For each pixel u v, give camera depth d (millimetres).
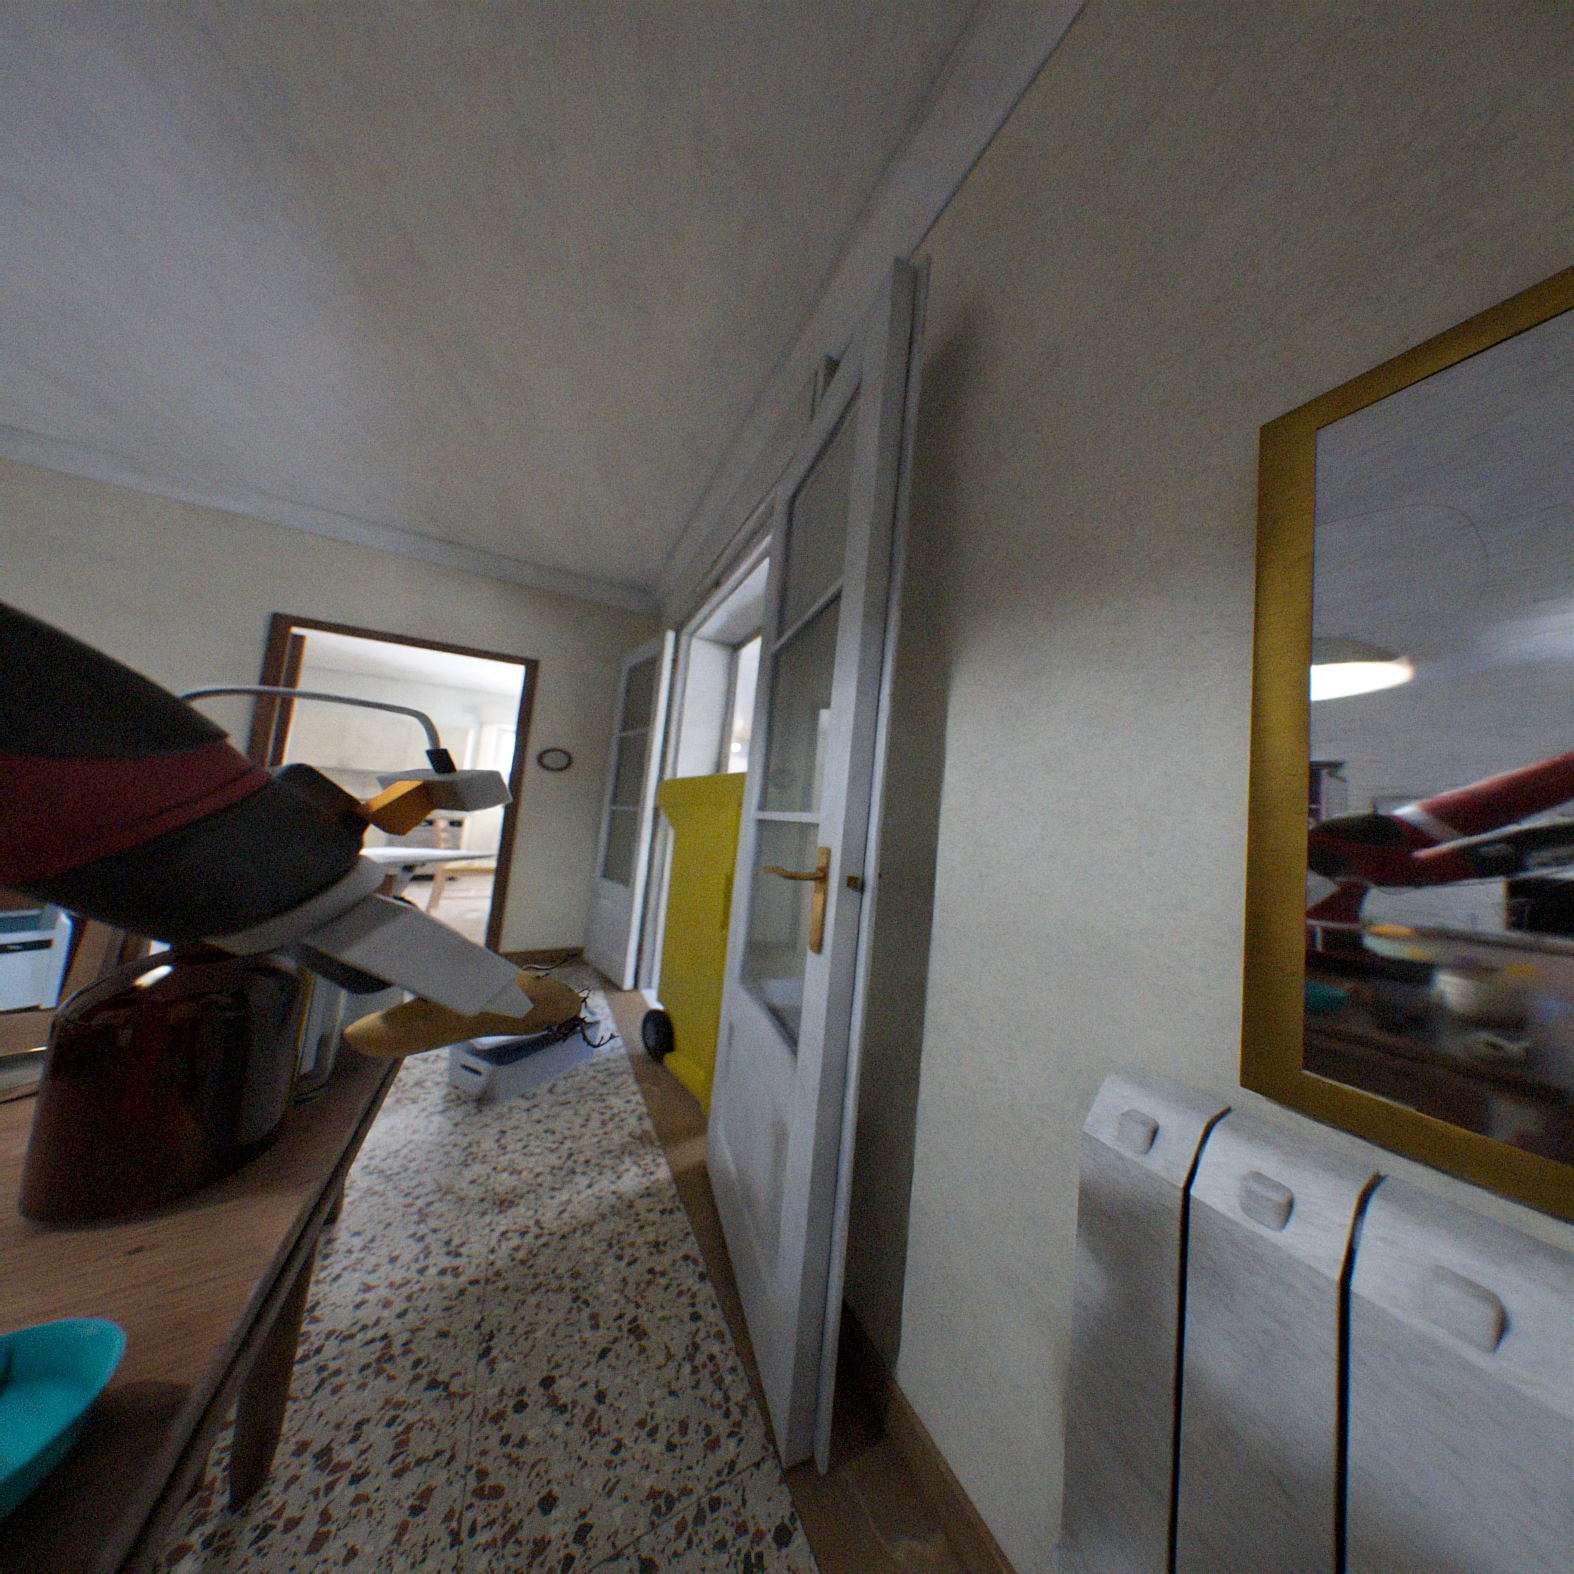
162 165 993
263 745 2132
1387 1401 269
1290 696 393
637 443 1679
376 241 1109
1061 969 558
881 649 729
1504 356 323
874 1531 589
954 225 901
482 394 1511
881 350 767
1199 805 461
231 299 1259
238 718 2104
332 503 2126
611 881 2579
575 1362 750
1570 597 292
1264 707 405
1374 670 358
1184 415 515
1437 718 330
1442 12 385
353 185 1009
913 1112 727
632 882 2346
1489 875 305
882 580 733
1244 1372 319
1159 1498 349
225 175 1004
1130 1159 390
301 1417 666
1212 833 450
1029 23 743
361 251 1131
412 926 212
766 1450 659
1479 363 332
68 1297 266
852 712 710
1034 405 689
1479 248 354
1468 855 312
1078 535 605
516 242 1095
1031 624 649
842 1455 658
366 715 5148
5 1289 268
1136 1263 378
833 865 709
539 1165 1154
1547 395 307
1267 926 388
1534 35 344
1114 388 587
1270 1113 394
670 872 1813
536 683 2651
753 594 1945
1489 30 362
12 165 1007
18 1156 362
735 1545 571
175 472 1964
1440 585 335
